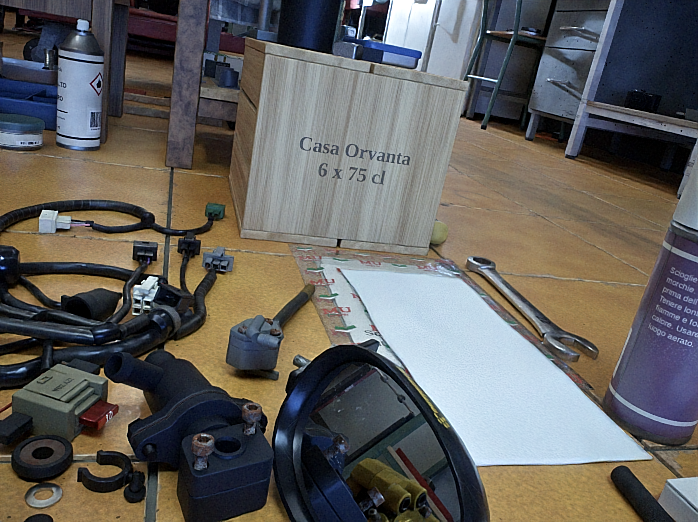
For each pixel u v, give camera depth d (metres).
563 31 2.421
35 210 0.617
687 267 0.395
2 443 0.294
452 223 0.935
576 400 0.450
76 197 0.710
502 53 3.264
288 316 0.480
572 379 0.506
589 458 0.387
